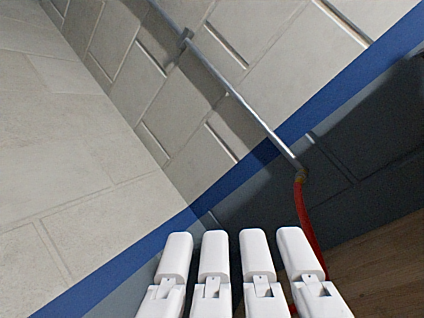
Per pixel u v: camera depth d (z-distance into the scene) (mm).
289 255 97
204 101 667
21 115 599
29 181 508
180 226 702
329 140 516
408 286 326
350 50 461
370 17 434
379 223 499
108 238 539
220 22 591
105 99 866
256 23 545
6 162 503
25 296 388
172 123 749
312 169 549
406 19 409
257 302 76
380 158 473
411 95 427
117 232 562
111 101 887
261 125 566
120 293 482
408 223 441
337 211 539
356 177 504
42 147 579
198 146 713
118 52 810
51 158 576
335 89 489
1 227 428
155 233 629
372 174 490
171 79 713
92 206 564
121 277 502
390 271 371
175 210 731
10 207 455
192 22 633
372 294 357
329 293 77
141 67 768
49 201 508
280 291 80
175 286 89
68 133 657
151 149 826
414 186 454
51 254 452
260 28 543
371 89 457
